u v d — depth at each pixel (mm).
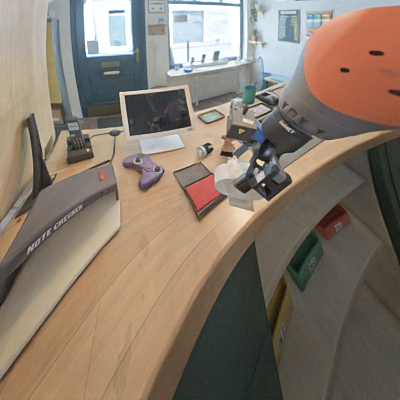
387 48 149
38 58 481
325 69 178
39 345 260
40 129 450
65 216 288
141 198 363
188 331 259
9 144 316
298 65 233
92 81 2320
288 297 554
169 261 282
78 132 507
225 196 362
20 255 267
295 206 570
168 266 279
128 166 465
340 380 671
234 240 303
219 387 325
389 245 716
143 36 2518
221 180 250
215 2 3060
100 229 311
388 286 758
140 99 628
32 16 420
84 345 253
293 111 207
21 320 269
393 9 159
